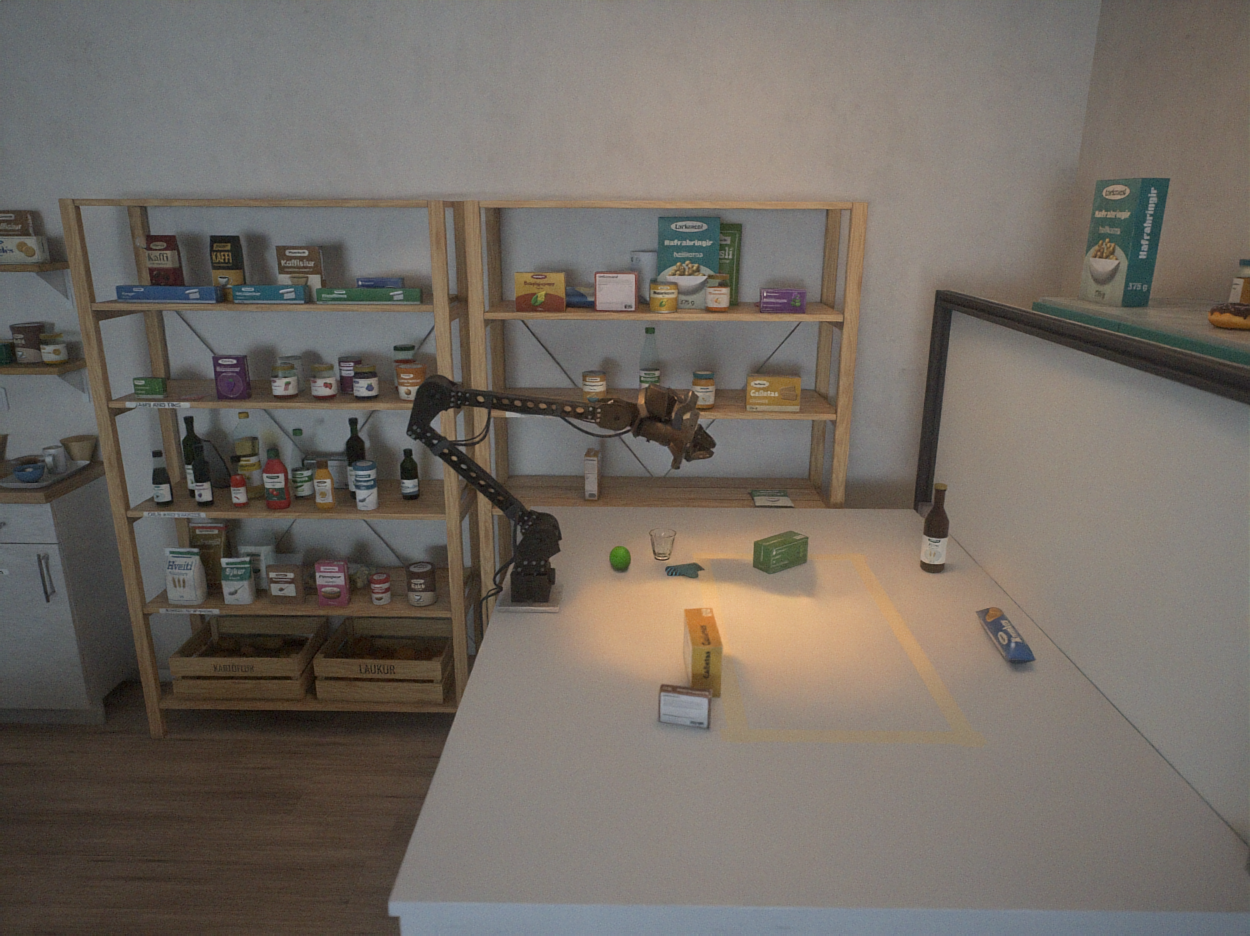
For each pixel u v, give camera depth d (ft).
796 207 8.240
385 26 9.028
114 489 9.163
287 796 9.060
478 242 8.374
